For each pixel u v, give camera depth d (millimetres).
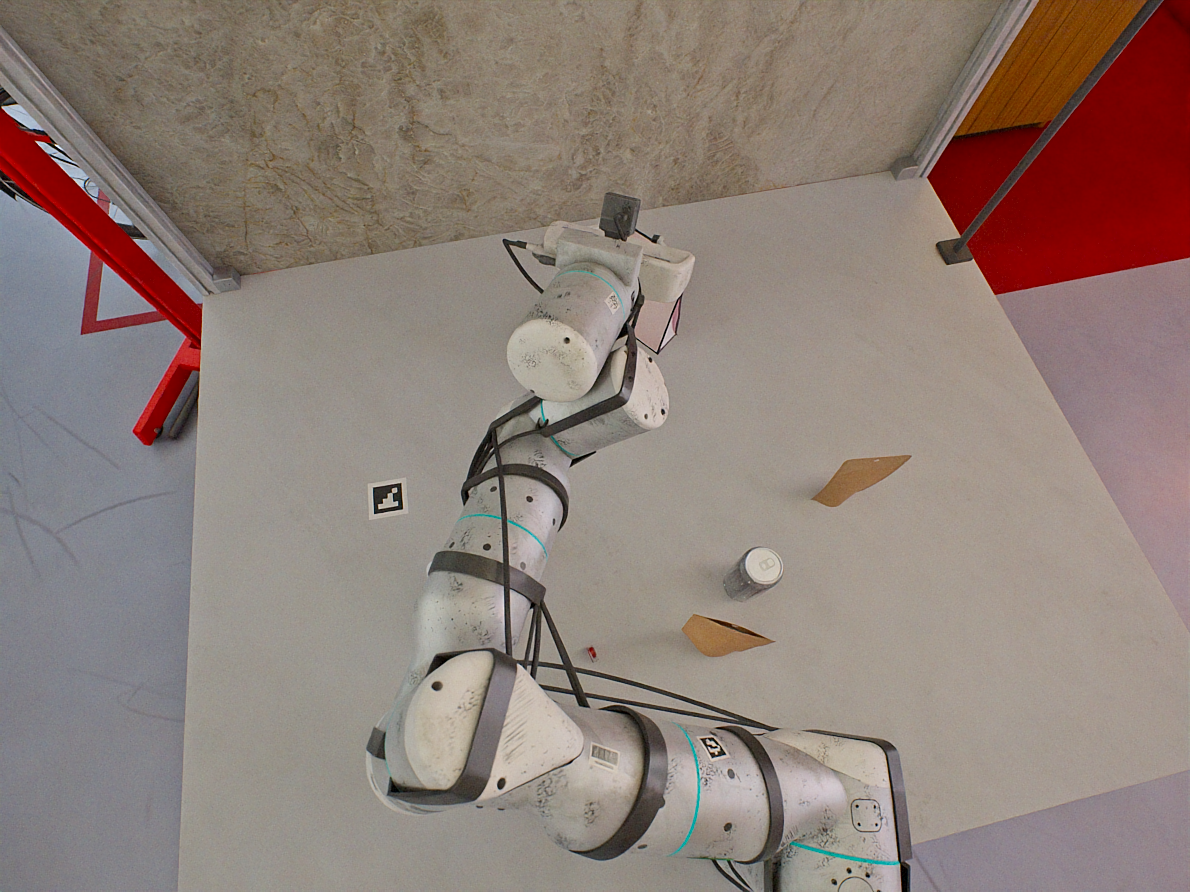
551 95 1077
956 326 1266
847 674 997
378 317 1264
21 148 1187
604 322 630
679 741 508
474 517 599
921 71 1201
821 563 1069
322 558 1065
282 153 1068
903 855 556
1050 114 2469
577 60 1029
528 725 435
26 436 1964
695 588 1050
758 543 1082
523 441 677
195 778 931
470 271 1312
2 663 1694
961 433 1170
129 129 974
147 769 1594
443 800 410
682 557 1071
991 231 2332
